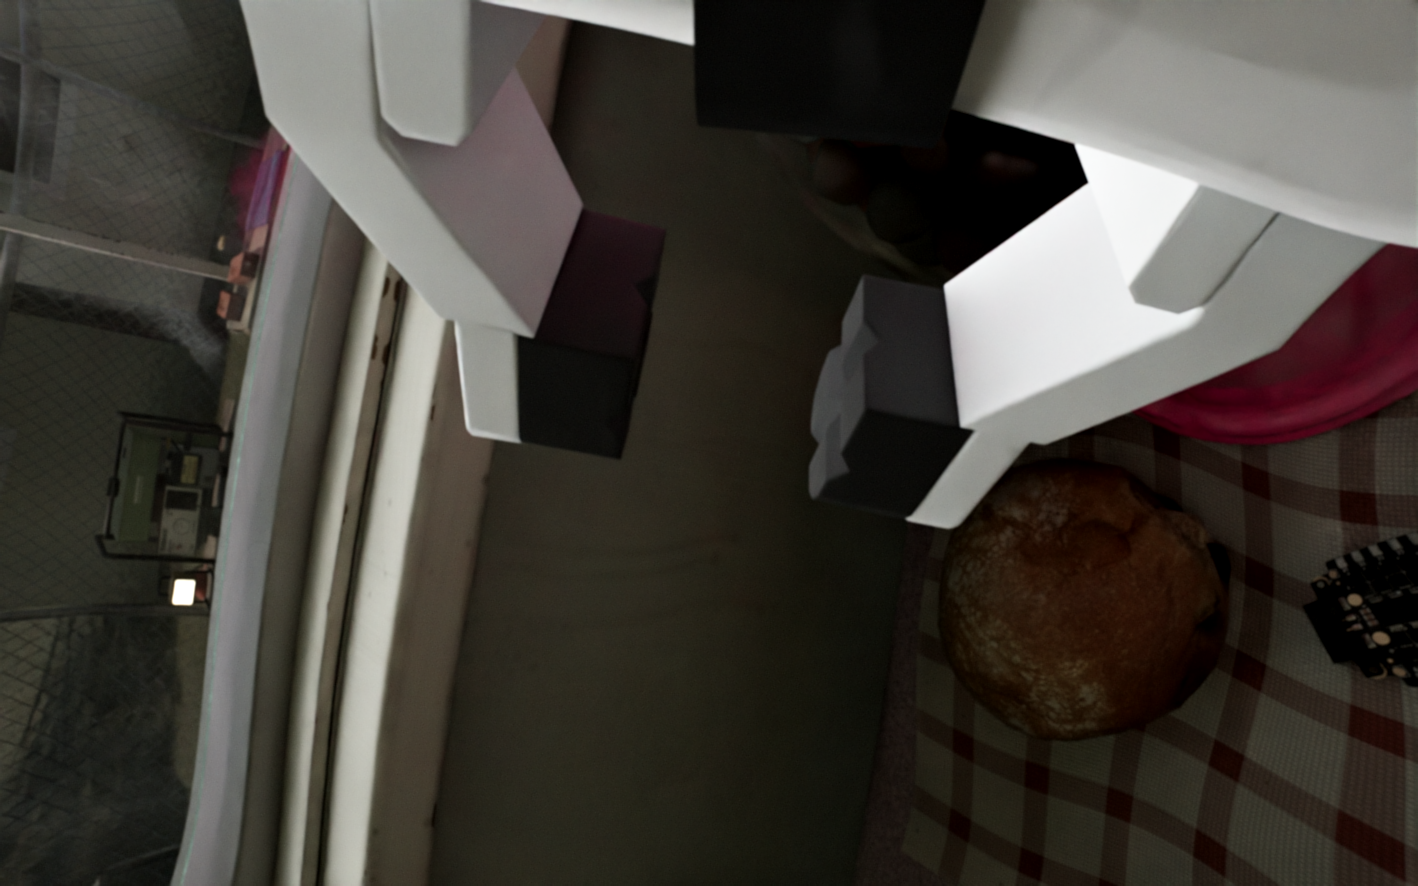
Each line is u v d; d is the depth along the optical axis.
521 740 0.281
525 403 0.069
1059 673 0.243
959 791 0.319
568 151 0.271
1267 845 0.240
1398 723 0.224
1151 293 0.051
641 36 0.288
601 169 0.281
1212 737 0.256
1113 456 0.296
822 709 0.411
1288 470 0.252
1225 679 0.257
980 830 0.310
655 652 0.323
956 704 0.326
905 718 0.342
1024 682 0.252
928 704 0.334
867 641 0.435
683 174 0.308
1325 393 0.236
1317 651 0.238
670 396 0.315
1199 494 0.272
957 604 0.271
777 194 0.348
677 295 0.312
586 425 0.070
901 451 0.068
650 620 0.319
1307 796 0.235
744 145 0.331
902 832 0.334
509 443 0.266
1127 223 0.052
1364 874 0.227
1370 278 0.181
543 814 0.291
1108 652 0.236
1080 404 0.061
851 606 0.421
